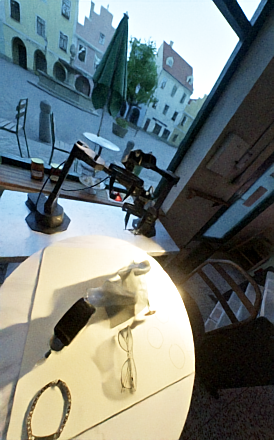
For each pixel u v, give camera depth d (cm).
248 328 80.3
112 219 101.3
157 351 44.0
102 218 97.5
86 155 53.7
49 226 72.0
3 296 39.0
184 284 174.1
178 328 52.5
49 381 31.3
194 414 91.6
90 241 66.3
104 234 86.5
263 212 223.5
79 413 29.8
